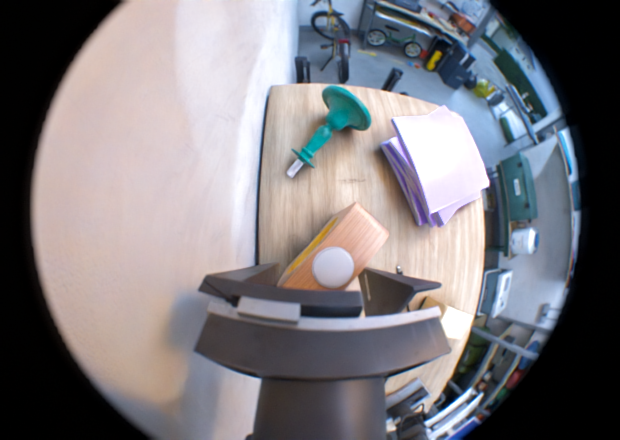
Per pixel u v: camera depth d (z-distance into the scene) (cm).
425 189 22.0
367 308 11.7
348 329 5.0
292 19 67.9
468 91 141.8
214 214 15.4
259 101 28.4
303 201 28.4
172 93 7.5
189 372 6.9
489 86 153.2
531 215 45.4
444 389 75.7
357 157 29.4
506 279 68.2
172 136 8.6
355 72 137.4
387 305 8.5
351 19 123.1
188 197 11.2
